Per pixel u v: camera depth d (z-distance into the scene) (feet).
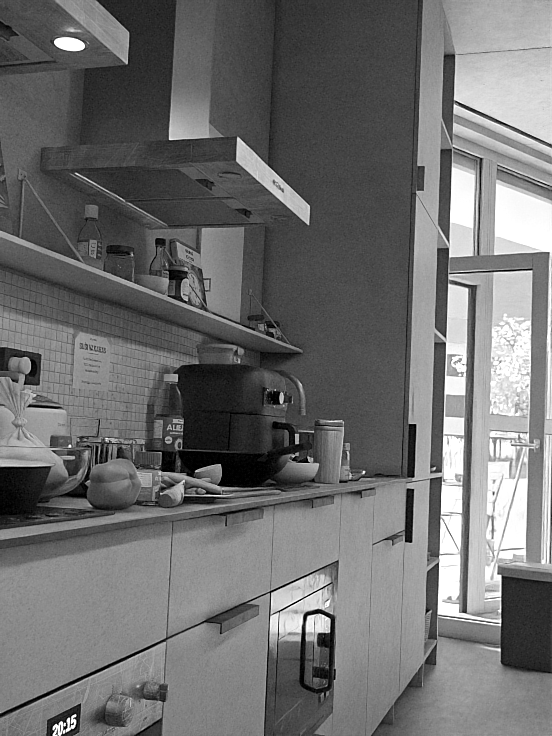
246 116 11.546
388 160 11.888
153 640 4.513
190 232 9.933
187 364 9.866
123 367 8.454
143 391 8.859
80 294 7.693
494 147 19.813
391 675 10.771
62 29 4.592
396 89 11.935
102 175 7.196
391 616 10.691
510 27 14.587
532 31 14.690
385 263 11.789
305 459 8.040
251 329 10.443
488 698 12.705
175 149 6.775
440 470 14.741
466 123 18.709
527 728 11.402
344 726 8.505
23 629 3.427
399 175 11.830
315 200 12.133
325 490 7.368
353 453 11.708
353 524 8.687
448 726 11.337
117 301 8.120
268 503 5.958
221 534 5.371
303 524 7.039
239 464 7.072
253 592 5.944
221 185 7.283
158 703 4.584
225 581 5.451
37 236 7.098
